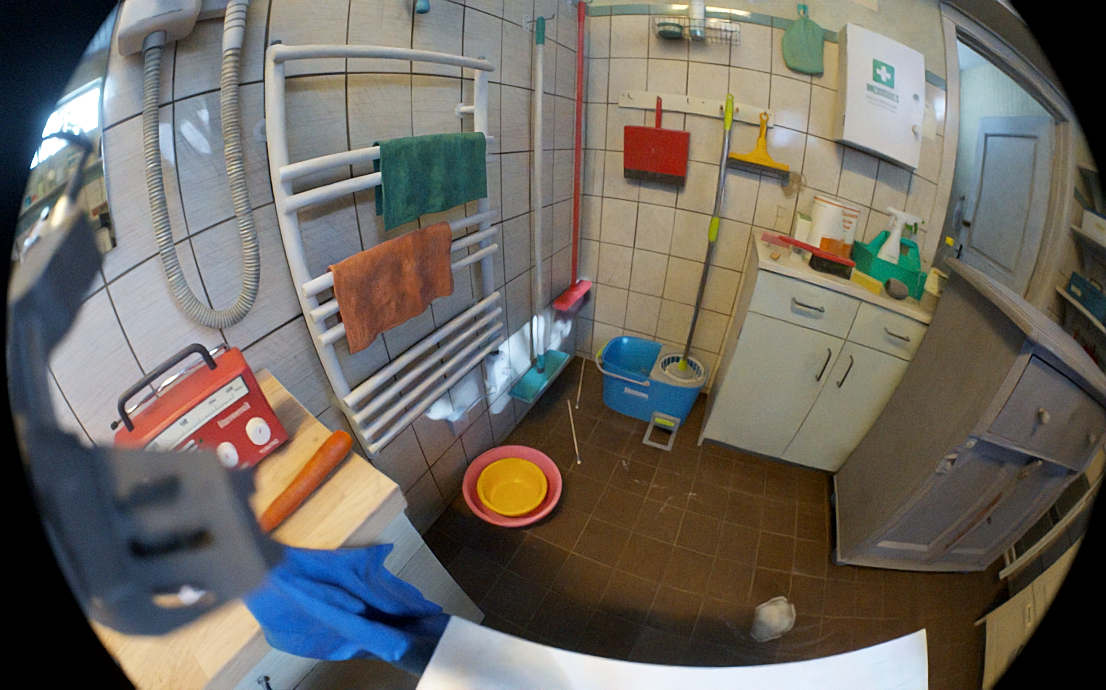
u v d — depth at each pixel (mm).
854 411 930
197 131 215
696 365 1498
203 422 208
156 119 130
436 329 849
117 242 150
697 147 1121
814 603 684
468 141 609
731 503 1095
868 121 666
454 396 988
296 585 140
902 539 618
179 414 182
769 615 695
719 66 914
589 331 1769
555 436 1400
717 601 776
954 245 1494
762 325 982
